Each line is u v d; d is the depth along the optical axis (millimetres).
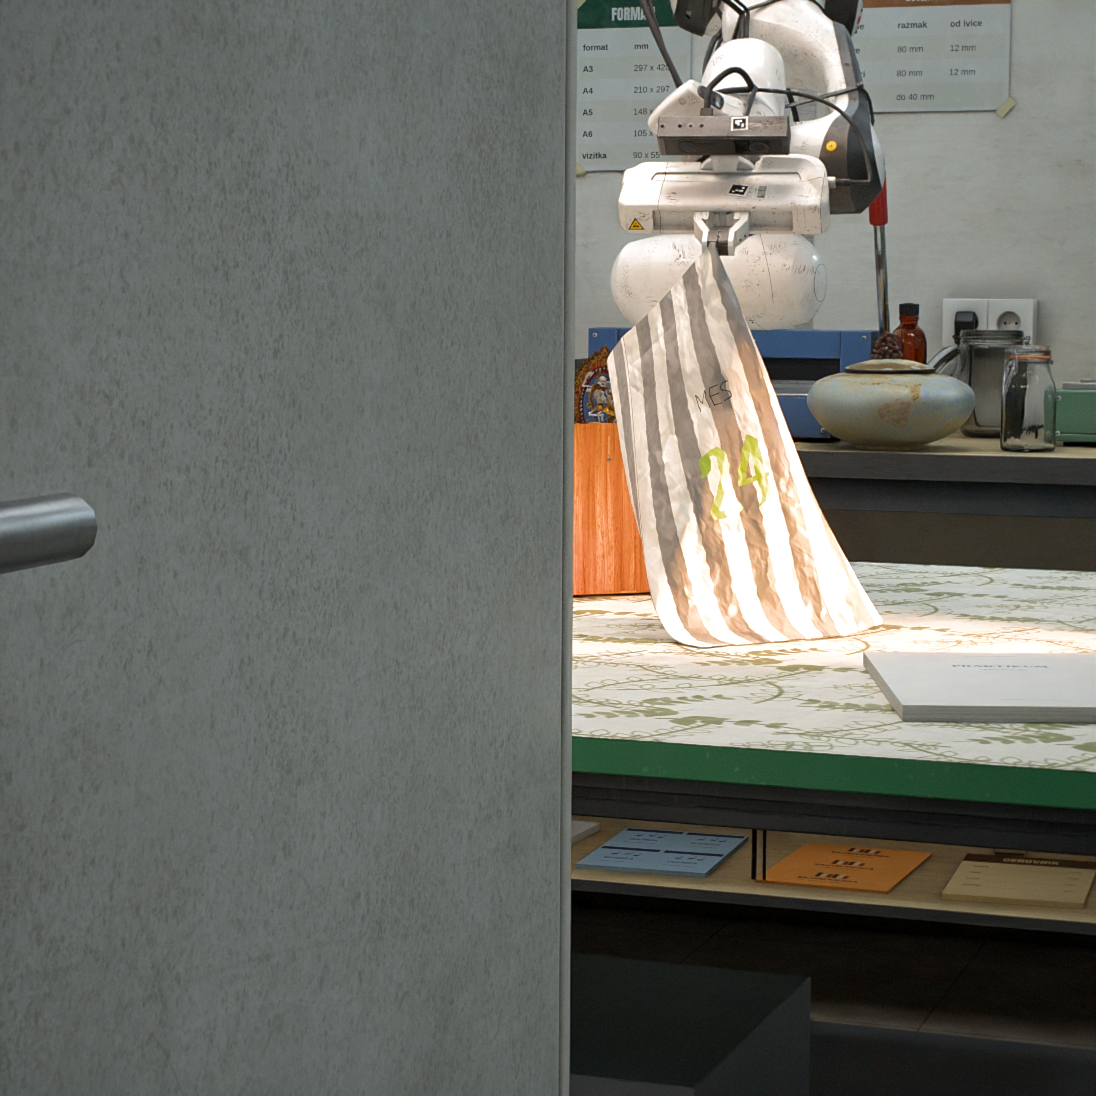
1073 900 3897
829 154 2613
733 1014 2462
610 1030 2406
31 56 817
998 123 4377
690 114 2527
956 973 4283
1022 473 3695
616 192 4608
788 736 1900
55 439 841
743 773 1854
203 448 948
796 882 4023
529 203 1302
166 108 909
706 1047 2354
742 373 2429
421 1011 1193
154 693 917
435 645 1193
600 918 4643
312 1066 1069
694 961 4348
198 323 940
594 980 2581
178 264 923
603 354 3973
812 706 2039
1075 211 4348
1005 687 2060
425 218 1161
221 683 970
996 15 4357
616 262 3015
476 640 1248
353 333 1084
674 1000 2510
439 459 1189
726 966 4317
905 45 4412
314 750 1059
